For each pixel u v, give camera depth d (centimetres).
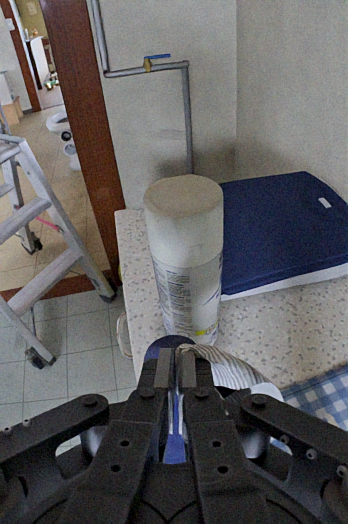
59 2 67.8
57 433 7.6
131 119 97.8
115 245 132.6
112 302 143.8
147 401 9.5
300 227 44.9
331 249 41.1
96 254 167.8
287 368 33.9
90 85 86.2
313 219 45.9
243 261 41.0
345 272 41.4
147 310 41.7
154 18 76.4
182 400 10.6
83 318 138.3
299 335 36.8
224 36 83.4
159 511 5.3
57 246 175.4
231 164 117.5
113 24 75.4
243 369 13.1
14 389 113.6
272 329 37.9
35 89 362.5
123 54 82.4
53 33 72.8
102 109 92.5
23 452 6.8
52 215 119.6
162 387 10.5
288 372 33.5
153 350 18.5
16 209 139.8
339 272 41.4
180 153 110.2
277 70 67.8
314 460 6.7
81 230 183.9
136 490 5.3
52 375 118.3
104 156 104.1
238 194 51.7
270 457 8.7
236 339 37.4
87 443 8.9
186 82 89.6
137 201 120.7
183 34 81.2
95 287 140.3
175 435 16.1
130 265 47.9
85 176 107.7
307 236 43.5
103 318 137.7
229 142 110.7
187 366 12.1
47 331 134.1
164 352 13.4
